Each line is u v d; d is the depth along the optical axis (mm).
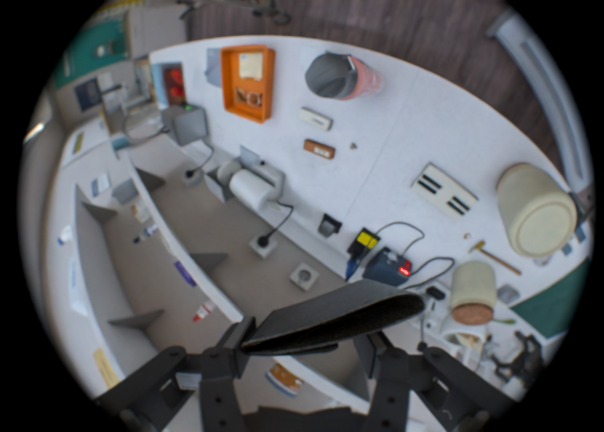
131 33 809
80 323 217
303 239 635
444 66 610
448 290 387
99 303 212
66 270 288
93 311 175
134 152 816
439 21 460
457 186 257
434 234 354
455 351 315
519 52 235
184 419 145
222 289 471
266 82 359
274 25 961
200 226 598
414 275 461
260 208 525
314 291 525
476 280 266
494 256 264
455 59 548
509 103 474
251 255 568
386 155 332
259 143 550
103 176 627
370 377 61
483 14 272
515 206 139
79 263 216
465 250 316
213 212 653
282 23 897
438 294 394
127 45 892
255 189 498
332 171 443
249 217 672
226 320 413
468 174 244
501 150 182
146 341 285
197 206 655
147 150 848
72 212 282
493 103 542
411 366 50
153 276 431
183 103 628
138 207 434
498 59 385
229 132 618
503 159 186
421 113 245
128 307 327
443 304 442
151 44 1113
